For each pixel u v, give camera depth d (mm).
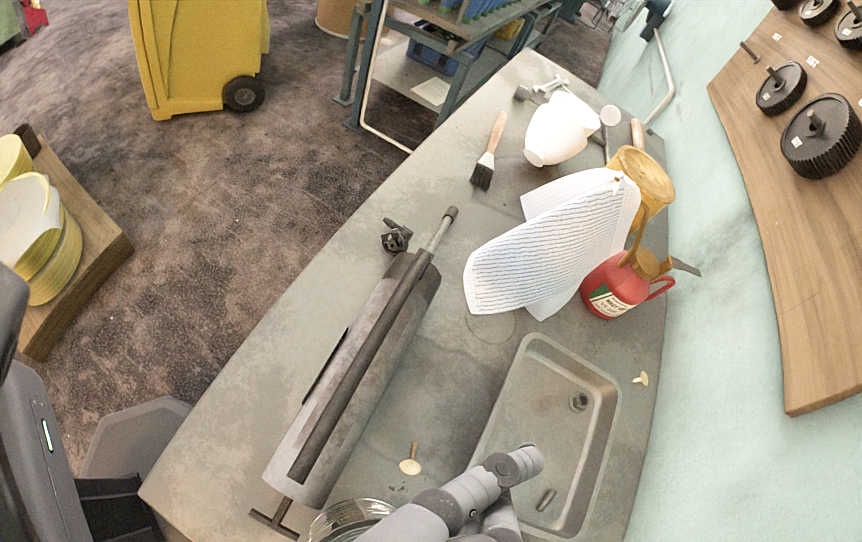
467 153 540
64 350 768
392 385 335
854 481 117
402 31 1313
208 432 257
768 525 171
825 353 198
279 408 290
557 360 392
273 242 1236
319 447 193
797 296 260
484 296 414
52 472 165
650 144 812
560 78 823
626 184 305
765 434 236
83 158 1092
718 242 466
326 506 260
